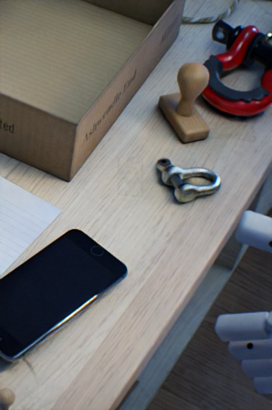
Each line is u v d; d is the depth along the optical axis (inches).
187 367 66.15
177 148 32.94
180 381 65.16
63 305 26.31
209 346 67.70
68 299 26.49
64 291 26.72
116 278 27.18
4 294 26.54
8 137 31.55
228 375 65.61
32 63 36.26
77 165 31.28
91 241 28.30
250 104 33.72
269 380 18.17
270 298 71.49
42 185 31.18
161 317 26.98
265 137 33.65
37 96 34.65
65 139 30.06
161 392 64.38
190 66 31.98
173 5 35.35
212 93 34.21
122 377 25.26
